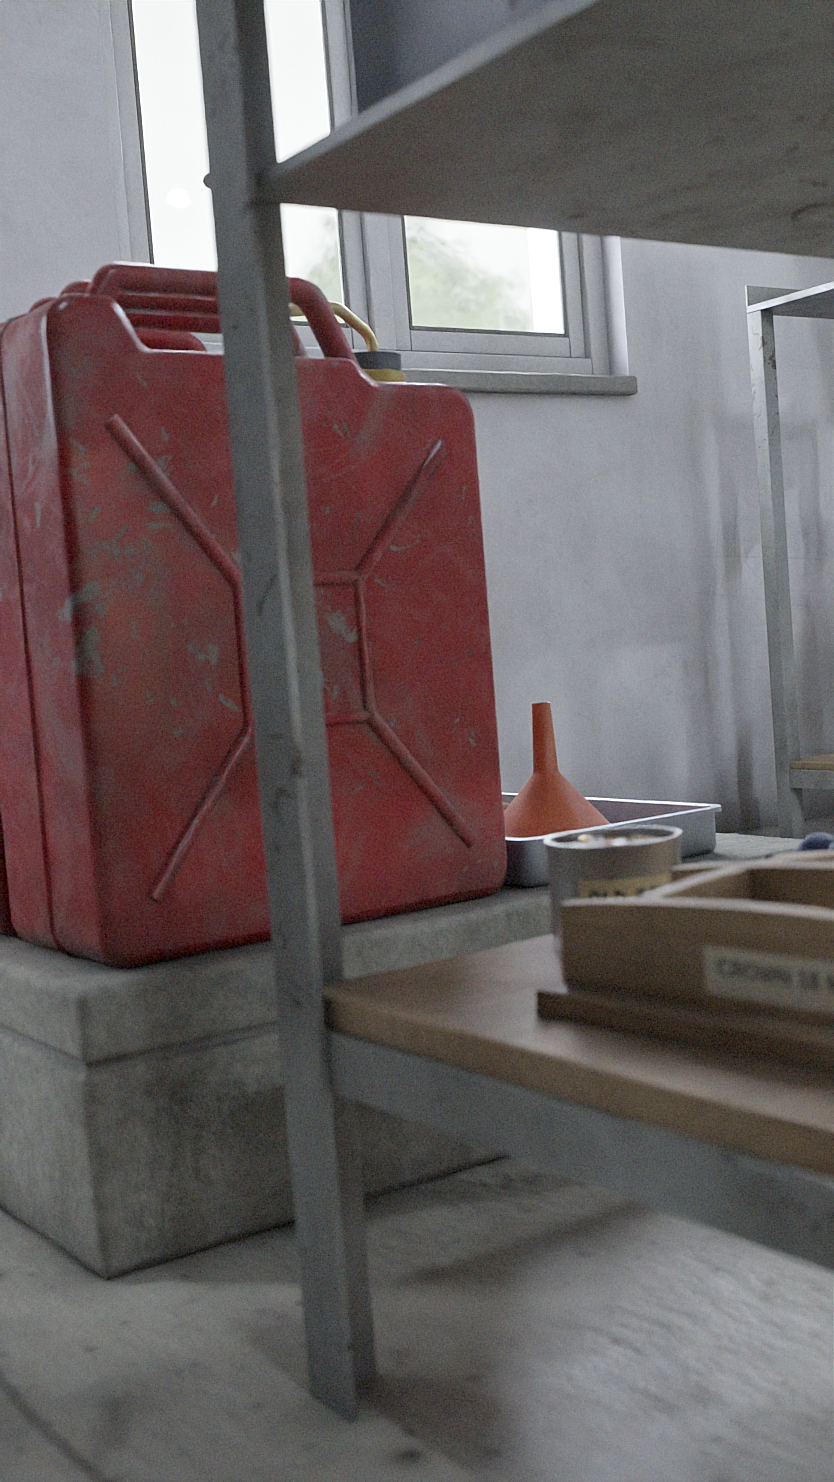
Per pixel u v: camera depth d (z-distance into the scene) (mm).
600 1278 977
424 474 1194
